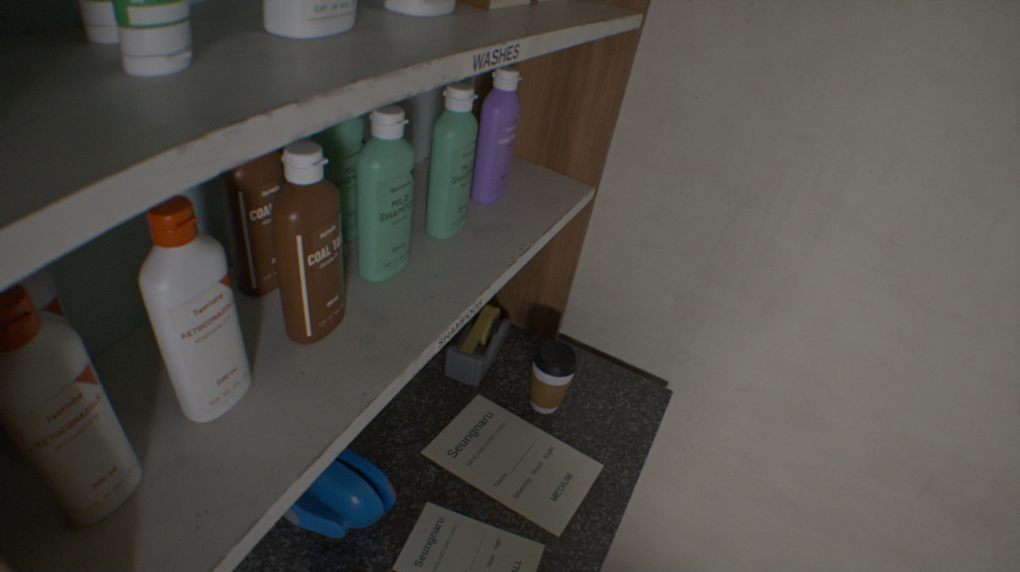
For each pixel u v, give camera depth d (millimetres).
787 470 1010
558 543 699
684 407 1016
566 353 805
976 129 589
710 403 988
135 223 363
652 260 869
